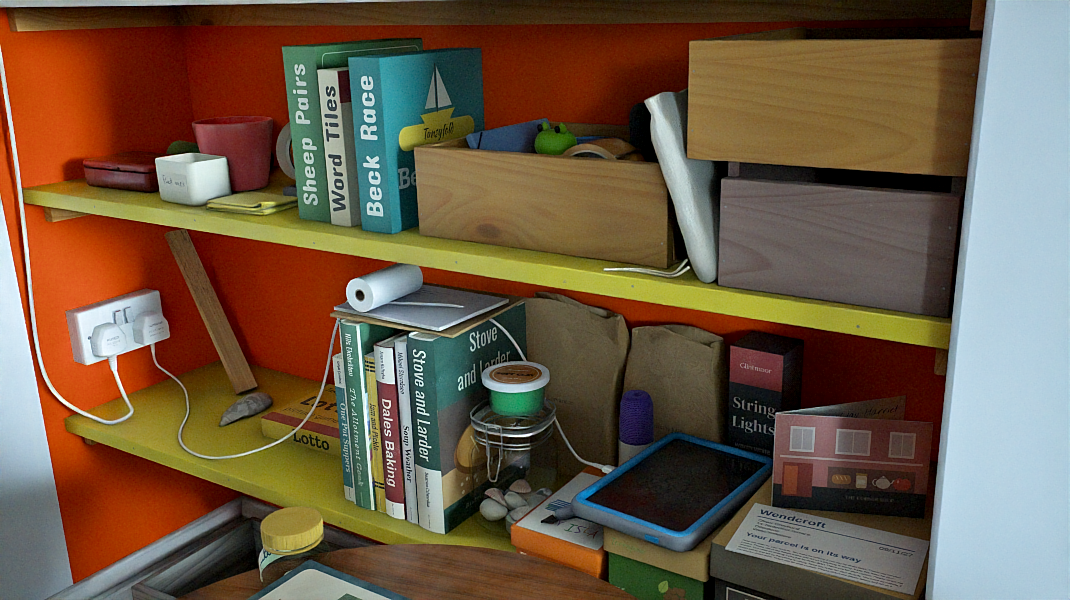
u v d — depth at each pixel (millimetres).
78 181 1517
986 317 736
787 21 1103
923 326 793
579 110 1278
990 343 740
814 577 916
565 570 984
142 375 1688
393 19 1383
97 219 1578
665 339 1225
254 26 1562
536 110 1314
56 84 1494
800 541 965
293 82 1166
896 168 790
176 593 1698
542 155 1007
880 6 1028
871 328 817
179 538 1787
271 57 1560
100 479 1650
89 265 1578
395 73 1095
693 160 906
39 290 1516
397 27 1407
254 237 1213
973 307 739
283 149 1416
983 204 717
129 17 1556
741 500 1059
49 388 1552
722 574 971
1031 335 723
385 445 1218
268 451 1439
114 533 1688
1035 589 770
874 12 1033
